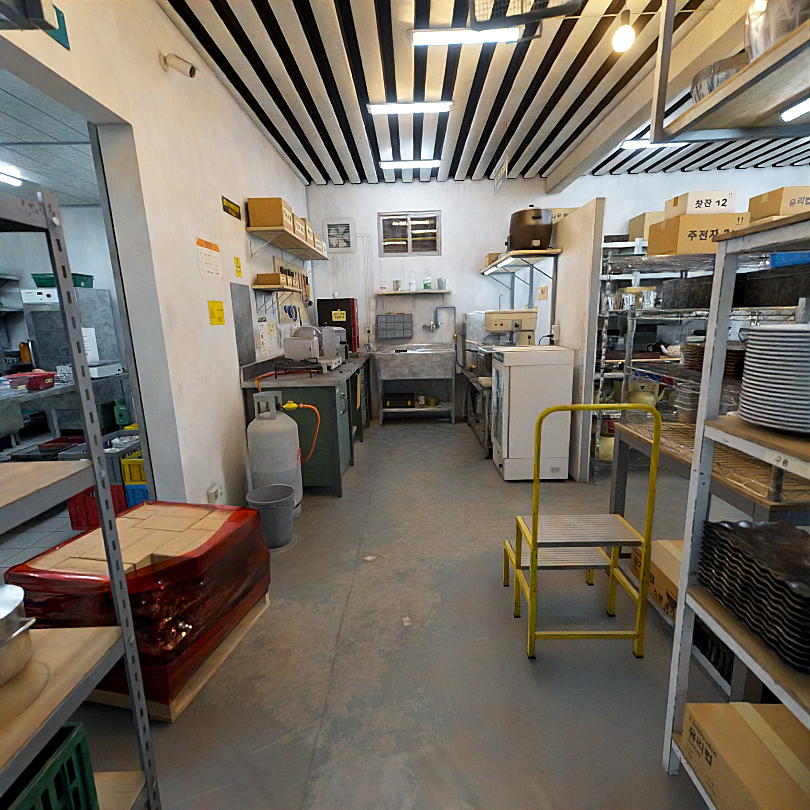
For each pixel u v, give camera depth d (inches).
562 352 123.81
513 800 47.07
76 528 109.74
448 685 61.32
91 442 37.48
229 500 109.52
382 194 199.46
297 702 59.38
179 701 59.23
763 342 35.10
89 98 66.50
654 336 143.04
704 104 51.30
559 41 102.23
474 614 75.39
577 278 127.68
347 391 145.53
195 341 94.36
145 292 80.95
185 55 94.33
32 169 154.74
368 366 212.86
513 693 59.83
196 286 95.49
